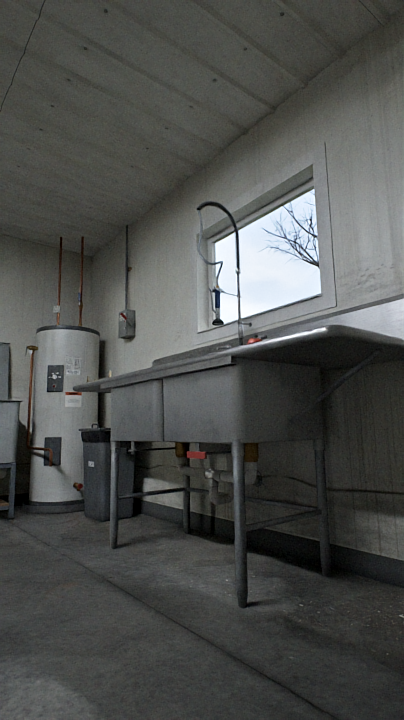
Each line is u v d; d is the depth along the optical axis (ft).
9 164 9.505
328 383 6.522
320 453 6.062
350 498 6.055
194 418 5.767
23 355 12.638
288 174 7.552
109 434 9.869
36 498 10.964
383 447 5.737
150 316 10.992
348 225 6.489
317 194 6.996
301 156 7.346
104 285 13.440
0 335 12.323
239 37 6.458
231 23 6.295
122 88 7.448
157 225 11.117
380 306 5.777
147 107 7.902
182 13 6.131
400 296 5.621
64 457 11.065
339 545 6.126
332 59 6.947
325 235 6.795
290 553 6.778
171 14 6.148
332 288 6.599
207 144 8.874
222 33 6.456
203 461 8.756
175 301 10.121
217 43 6.621
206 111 7.943
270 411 5.466
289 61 6.969
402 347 4.720
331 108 6.944
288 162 7.600
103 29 6.359
